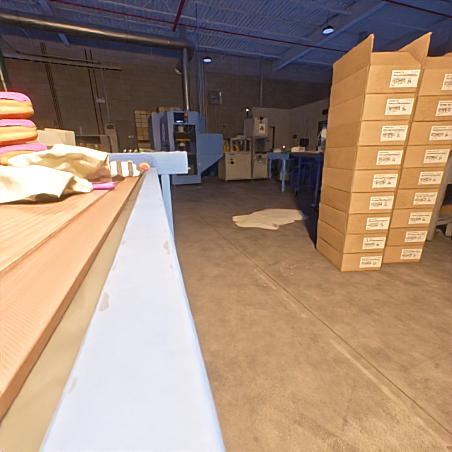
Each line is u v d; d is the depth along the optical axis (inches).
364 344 43.60
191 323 3.16
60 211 9.84
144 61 407.70
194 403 2.08
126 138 413.39
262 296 59.04
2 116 15.26
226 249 88.54
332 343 43.95
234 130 497.97
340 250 69.40
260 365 39.67
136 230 6.96
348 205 64.33
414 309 53.04
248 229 111.25
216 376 37.82
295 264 75.60
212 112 471.90
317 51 446.33
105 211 10.17
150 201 11.30
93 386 2.25
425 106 61.08
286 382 36.62
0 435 2.27
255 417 31.83
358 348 42.73
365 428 30.52
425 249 85.13
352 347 42.97
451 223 95.13
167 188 53.79
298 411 32.50
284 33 378.75
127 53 396.24
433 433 30.08
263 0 299.94
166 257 5.09
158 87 426.09
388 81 55.61
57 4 301.32
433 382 36.50
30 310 3.65
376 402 33.60
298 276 68.22
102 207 10.98
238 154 284.64
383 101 56.72
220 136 270.15
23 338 3.09
